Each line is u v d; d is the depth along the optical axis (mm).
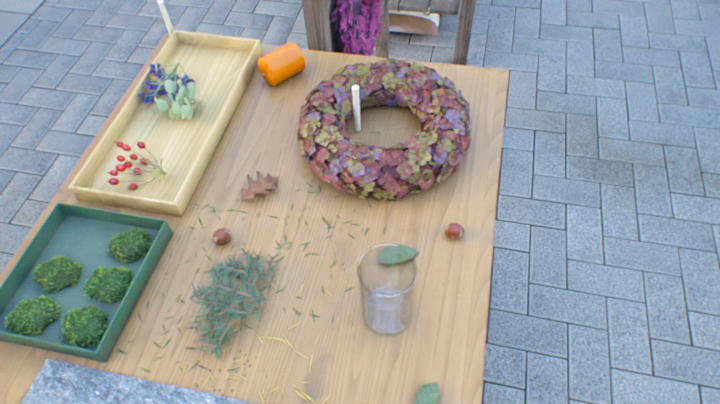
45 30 2620
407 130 1007
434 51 2391
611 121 2083
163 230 863
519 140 2051
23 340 769
